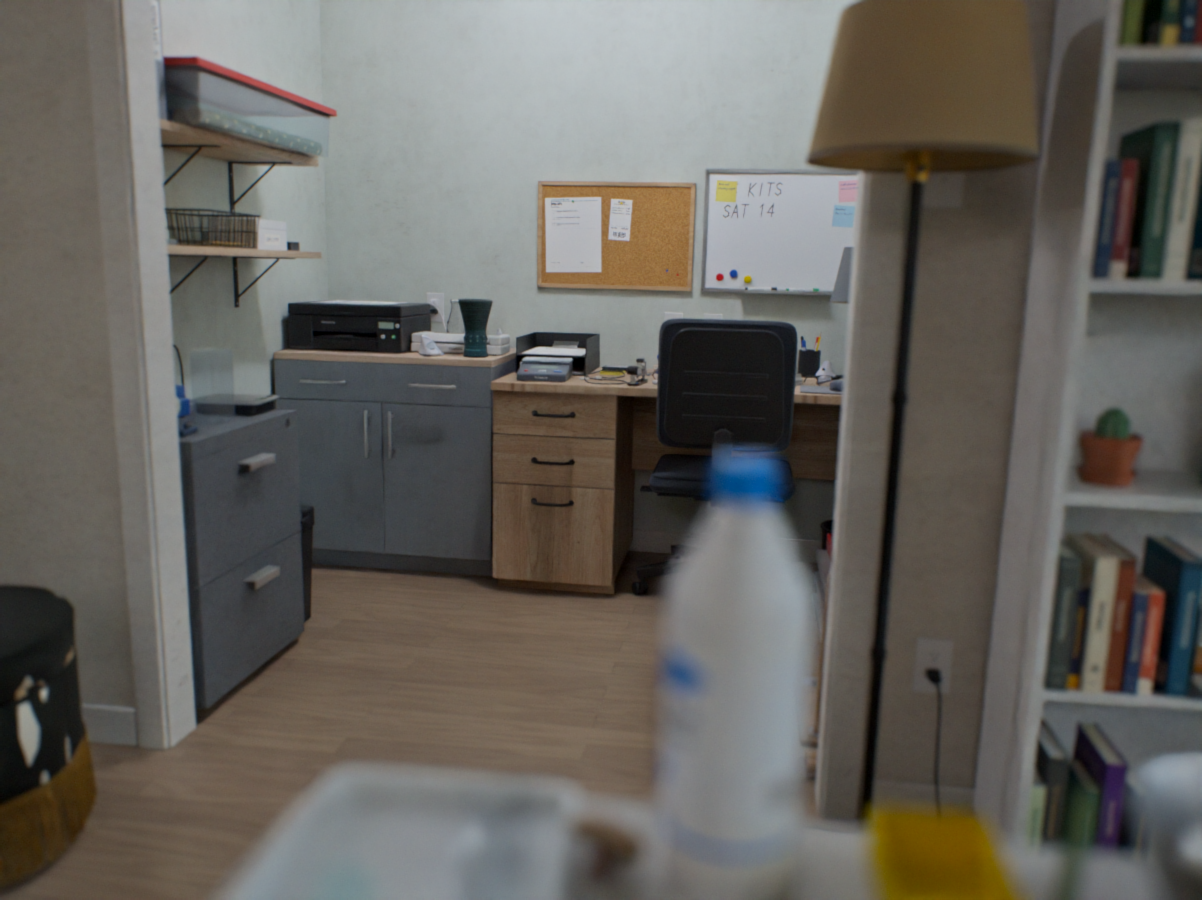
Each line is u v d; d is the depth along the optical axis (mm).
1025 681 1665
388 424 3396
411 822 664
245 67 3214
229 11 3101
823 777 2030
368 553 3622
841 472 1922
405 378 3402
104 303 2080
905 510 1905
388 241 3852
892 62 1429
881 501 1909
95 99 1985
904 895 597
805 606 561
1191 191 1470
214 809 2012
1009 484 1828
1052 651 1618
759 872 575
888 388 1854
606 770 2205
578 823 598
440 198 3790
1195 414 1758
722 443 3049
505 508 3328
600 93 3627
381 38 3711
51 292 2094
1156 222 1485
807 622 567
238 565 2518
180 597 2263
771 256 3630
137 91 2013
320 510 3543
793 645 557
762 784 564
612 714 2482
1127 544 1818
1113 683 1623
